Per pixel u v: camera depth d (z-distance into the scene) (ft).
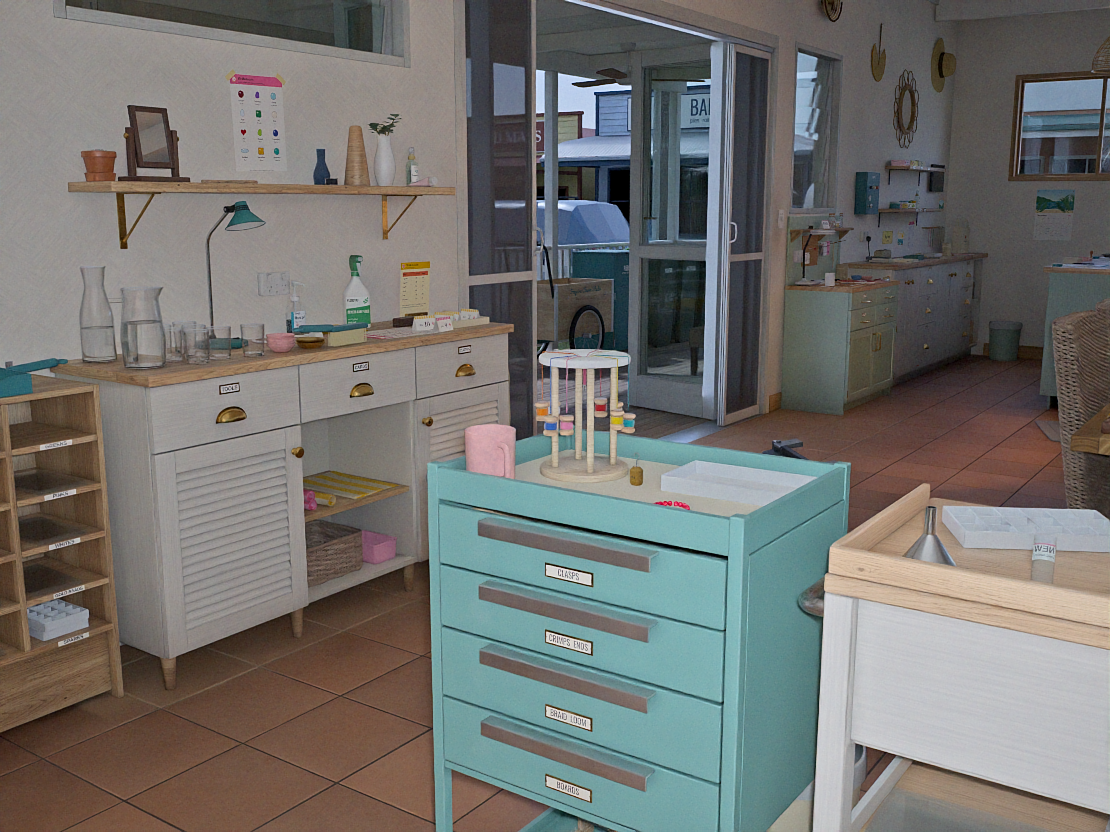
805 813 6.534
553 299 28.558
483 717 5.761
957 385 26.648
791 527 5.172
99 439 9.275
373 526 12.580
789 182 22.756
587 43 27.251
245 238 11.582
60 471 9.673
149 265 10.675
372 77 12.820
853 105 25.206
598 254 31.623
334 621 11.528
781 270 22.903
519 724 5.623
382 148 12.452
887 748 4.423
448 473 5.648
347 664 10.449
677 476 5.866
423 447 12.109
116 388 9.447
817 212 24.110
